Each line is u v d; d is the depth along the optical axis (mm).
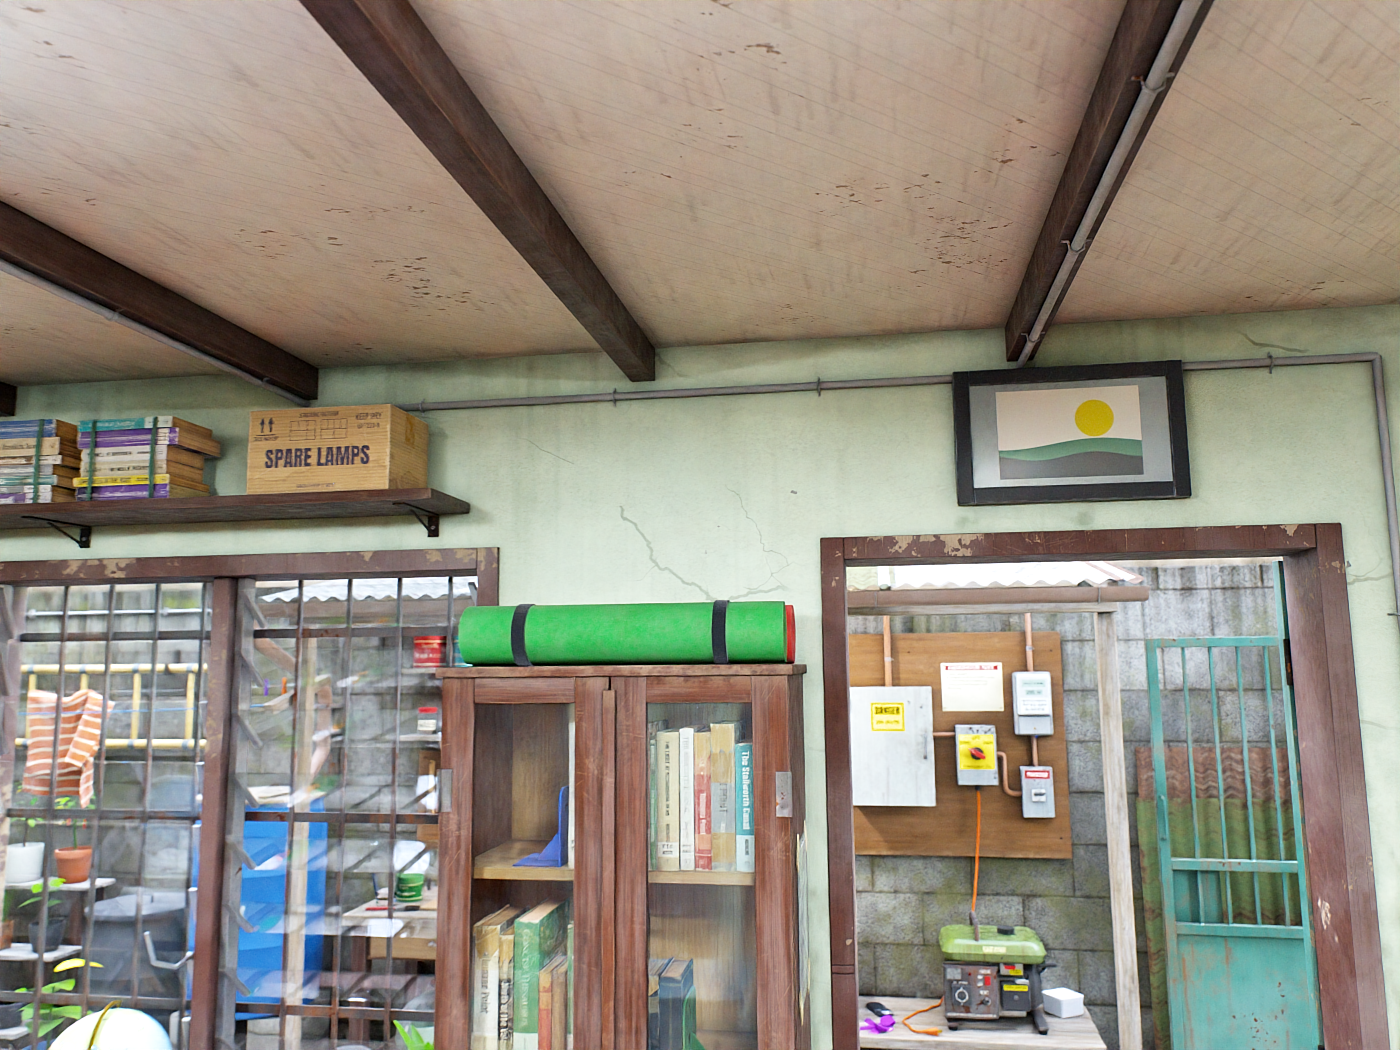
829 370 2117
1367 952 1812
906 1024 4058
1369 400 1939
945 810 4450
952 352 2080
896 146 1343
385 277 1775
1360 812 1842
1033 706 4366
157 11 1054
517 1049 1758
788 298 1895
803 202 1503
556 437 2195
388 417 2052
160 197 1468
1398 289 1878
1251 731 4326
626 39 1108
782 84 1197
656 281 1805
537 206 1429
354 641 5036
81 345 2130
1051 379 2015
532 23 1079
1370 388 1942
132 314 1739
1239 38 1117
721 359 2158
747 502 2109
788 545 2083
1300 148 1358
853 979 1945
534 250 1488
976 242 1651
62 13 1056
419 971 4725
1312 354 1967
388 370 2280
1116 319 2028
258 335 2077
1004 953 4011
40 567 2347
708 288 1841
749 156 1365
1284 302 1941
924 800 4361
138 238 1606
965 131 1306
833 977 1952
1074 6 1060
